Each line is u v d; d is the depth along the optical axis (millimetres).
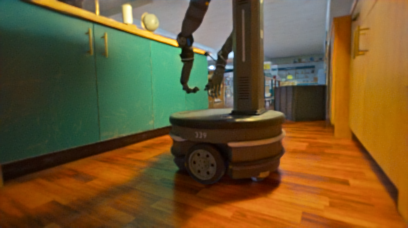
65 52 994
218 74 1151
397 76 547
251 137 749
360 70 1060
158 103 1577
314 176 846
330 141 1420
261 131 762
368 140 853
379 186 747
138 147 1380
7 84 813
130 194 728
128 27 1286
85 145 1161
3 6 797
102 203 671
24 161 922
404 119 411
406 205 392
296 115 2375
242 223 553
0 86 795
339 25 1483
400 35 533
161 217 588
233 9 862
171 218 582
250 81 840
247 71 842
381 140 675
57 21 961
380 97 697
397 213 582
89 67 1099
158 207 641
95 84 1131
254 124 734
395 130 553
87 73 1091
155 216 594
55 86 959
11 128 826
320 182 789
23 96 857
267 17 6783
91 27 1104
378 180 796
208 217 584
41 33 907
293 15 6647
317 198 672
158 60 1567
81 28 1058
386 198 664
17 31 836
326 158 1067
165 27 7585
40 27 904
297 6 5946
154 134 1648
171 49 1699
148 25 2003
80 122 1064
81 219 586
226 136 742
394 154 556
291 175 862
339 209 608
